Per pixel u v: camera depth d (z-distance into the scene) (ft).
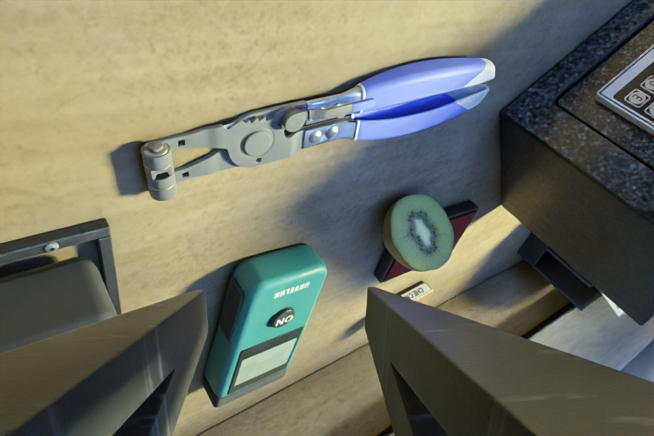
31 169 0.598
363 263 1.345
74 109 0.579
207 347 1.149
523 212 1.547
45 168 0.608
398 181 1.153
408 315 0.243
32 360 0.176
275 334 1.103
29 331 0.592
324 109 0.766
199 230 0.855
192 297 0.281
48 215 0.656
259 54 0.681
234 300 0.975
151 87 0.618
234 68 0.672
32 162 0.593
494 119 1.228
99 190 0.677
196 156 0.738
